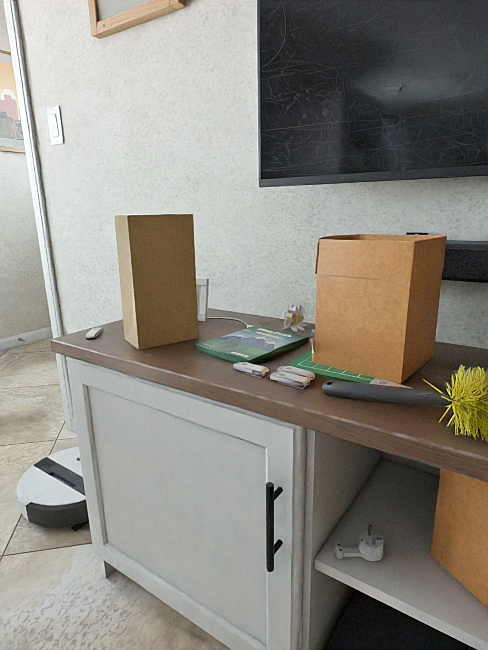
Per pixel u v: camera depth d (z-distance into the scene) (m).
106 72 1.223
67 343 0.860
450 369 0.681
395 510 0.774
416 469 0.891
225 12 0.970
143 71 1.145
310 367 0.696
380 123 0.748
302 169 0.851
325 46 0.771
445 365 0.698
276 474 0.636
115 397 0.844
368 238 0.764
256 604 0.745
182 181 1.156
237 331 0.869
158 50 1.101
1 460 1.597
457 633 0.559
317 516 0.658
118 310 1.446
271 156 0.883
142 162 1.224
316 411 0.553
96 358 0.810
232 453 0.692
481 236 0.783
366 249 0.613
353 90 0.761
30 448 1.674
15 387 2.260
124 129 1.235
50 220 1.551
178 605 0.874
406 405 0.563
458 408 0.502
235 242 1.103
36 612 0.988
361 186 0.886
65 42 1.291
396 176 0.754
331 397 0.591
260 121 0.879
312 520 0.643
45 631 0.943
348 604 0.814
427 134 0.710
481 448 0.461
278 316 1.080
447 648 0.729
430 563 0.658
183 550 0.833
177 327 0.843
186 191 1.156
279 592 0.692
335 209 0.930
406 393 0.533
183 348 0.812
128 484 0.891
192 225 0.812
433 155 0.713
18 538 1.214
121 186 1.297
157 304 0.811
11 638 0.929
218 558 0.776
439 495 0.640
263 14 0.823
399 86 0.718
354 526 0.737
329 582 0.755
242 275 1.114
